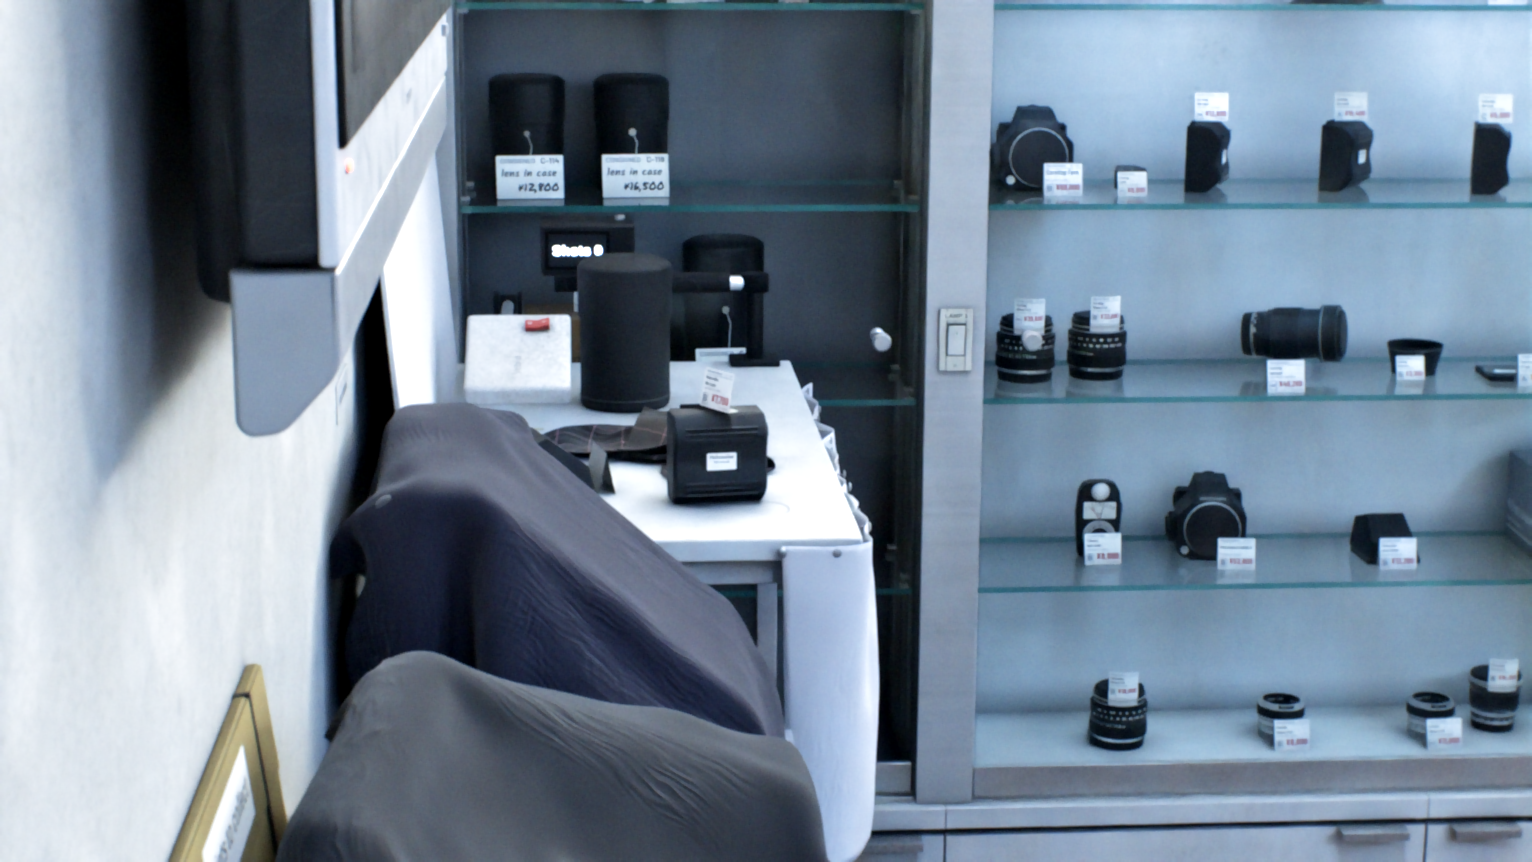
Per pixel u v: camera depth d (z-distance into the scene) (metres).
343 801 1.254
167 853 1.178
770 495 2.441
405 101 1.451
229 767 1.314
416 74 1.553
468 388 2.580
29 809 0.886
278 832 1.443
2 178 0.855
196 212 1.081
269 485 1.579
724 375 2.385
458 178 3.339
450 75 3.063
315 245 1.042
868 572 2.306
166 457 1.187
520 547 1.910
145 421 1.131
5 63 0.861
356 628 1.937
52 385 0.932
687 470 2.385
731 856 1.539
